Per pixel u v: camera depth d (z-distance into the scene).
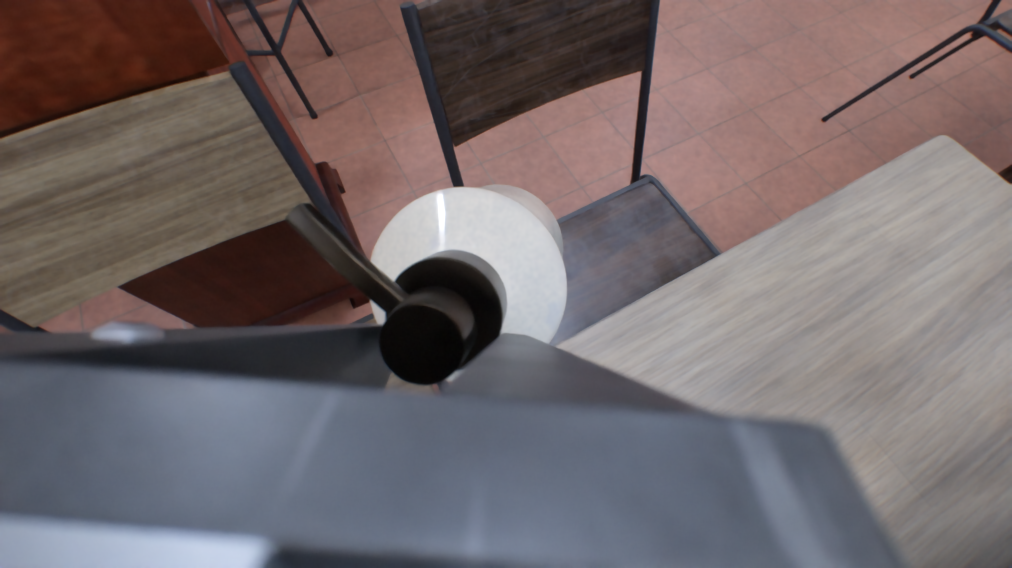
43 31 0.445
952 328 0.432
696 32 1.771
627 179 1.441
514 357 0.054
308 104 1.485
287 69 1.369
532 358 0.054
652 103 1.593
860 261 0.463
